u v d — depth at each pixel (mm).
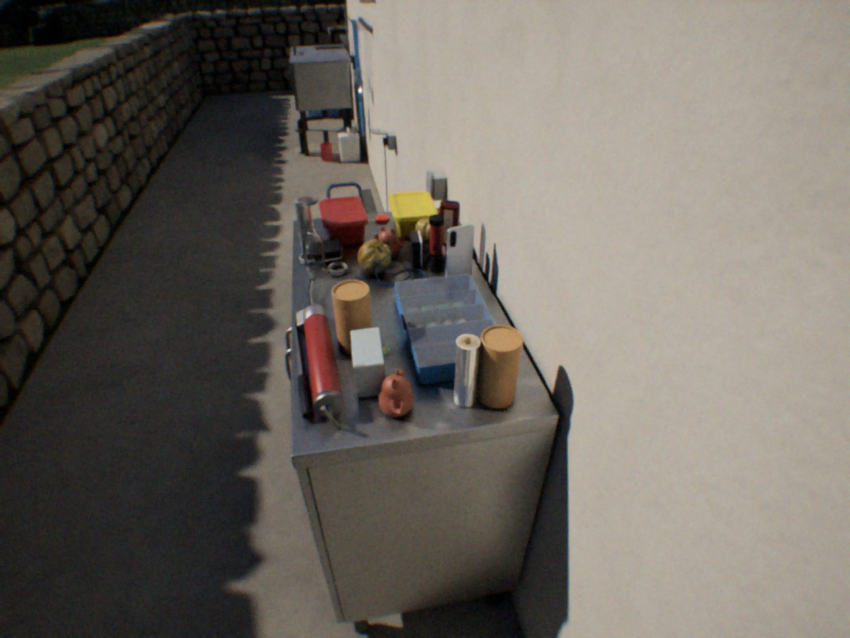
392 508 1077
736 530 556
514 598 1527
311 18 6952
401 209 1579
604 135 745
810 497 451
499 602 1529
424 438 959
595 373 868
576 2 764
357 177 4457
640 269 700
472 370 960
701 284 579
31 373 2403
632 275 721
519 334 964
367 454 953
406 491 1050
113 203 3718
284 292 2982
